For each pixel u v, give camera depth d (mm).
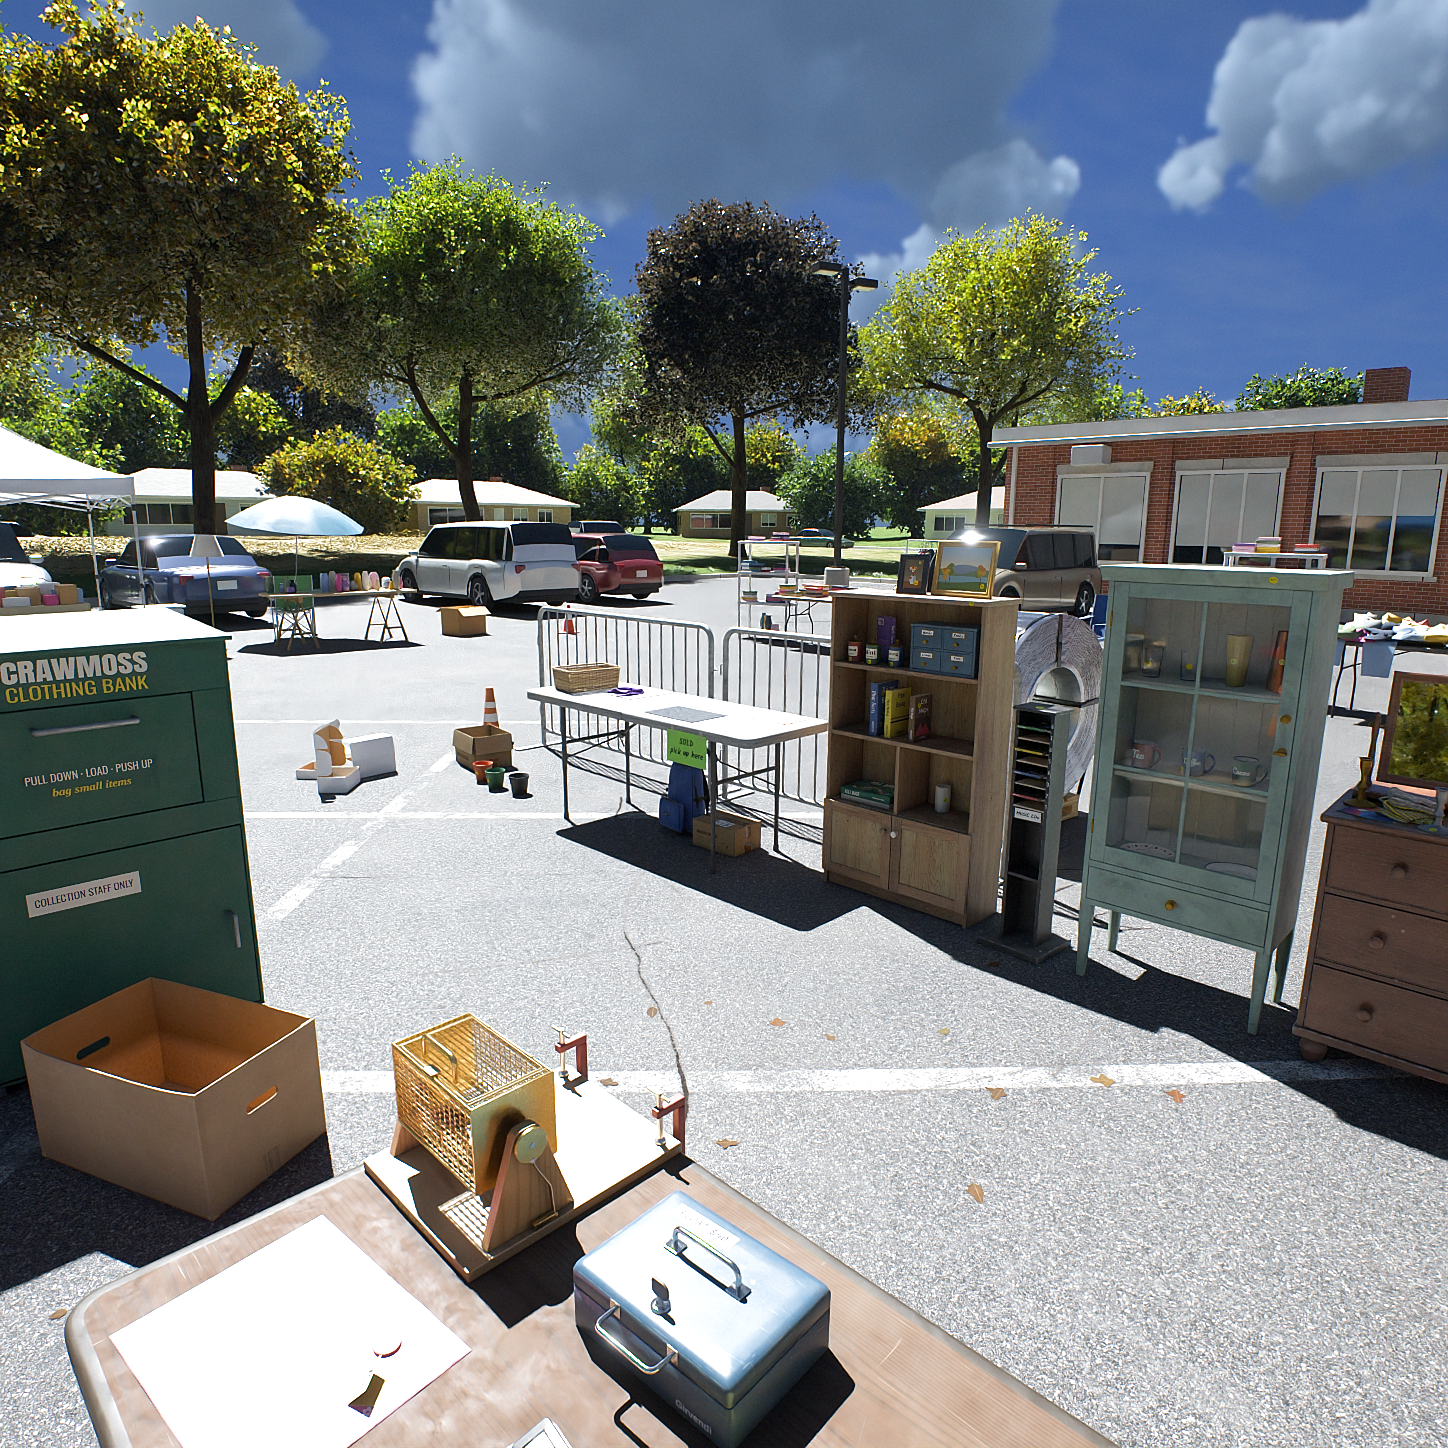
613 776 6330
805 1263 1174
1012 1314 1965
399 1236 1211
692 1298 1010
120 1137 2257
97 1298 1094
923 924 3971
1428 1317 1929
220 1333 1050
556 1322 1080
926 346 32793
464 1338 1055
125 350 29386
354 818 5366
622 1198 1289
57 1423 1673
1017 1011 3246
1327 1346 1866
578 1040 1562
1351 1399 1743
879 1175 2408
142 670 2770
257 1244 1190
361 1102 2696
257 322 26769
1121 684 3238
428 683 10083
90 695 2681
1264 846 2974
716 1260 1065
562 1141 1386
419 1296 1114
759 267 36608
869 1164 2450
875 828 4170
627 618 6210
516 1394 985
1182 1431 1689
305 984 3397
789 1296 1013
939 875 3961
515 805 5648
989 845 3962
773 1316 986
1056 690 5367
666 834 5132
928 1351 1043
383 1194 1289
